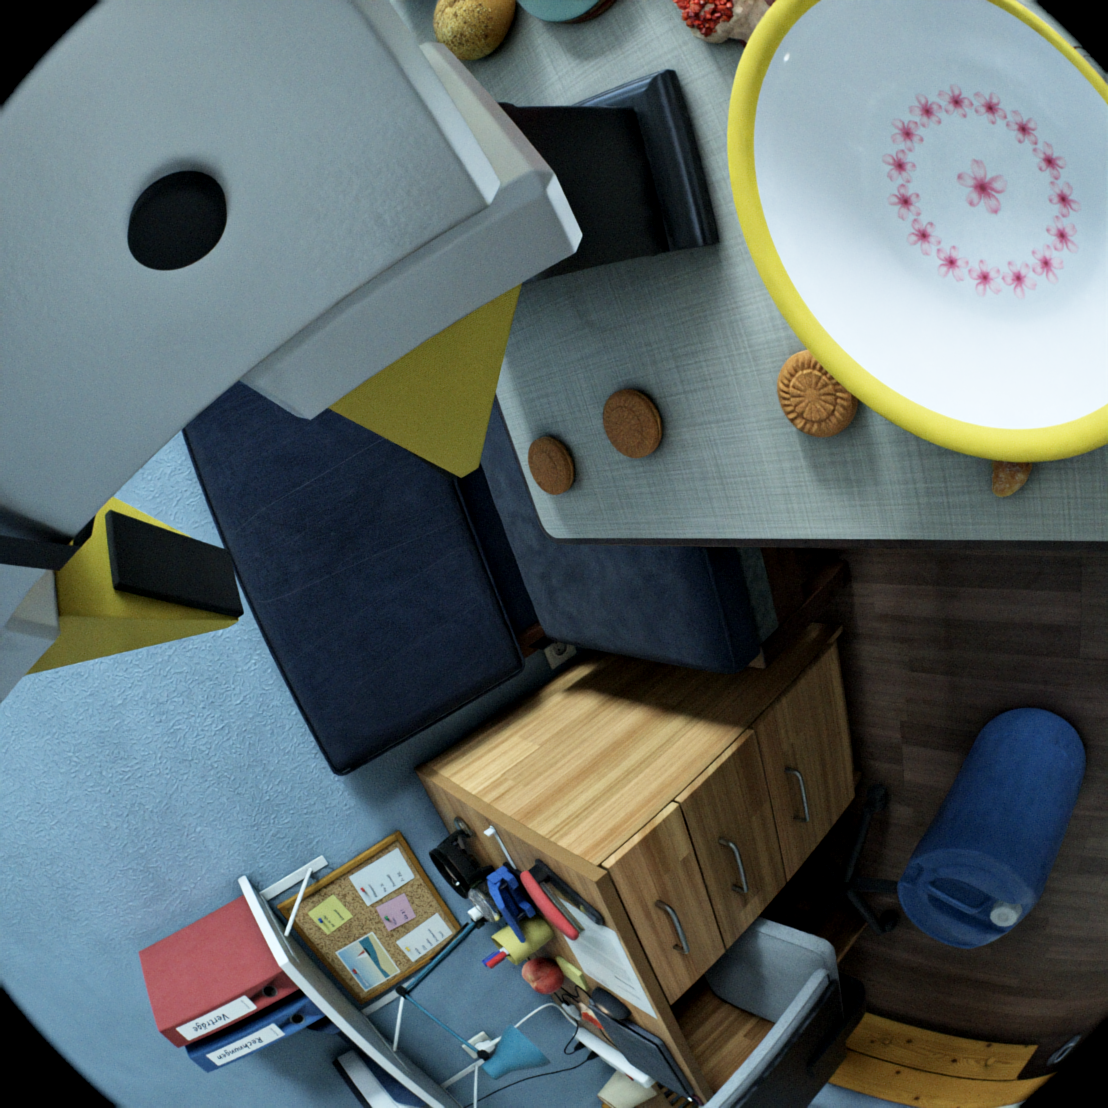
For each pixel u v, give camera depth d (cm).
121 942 87.7
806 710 116.7
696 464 40.9
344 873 120.3
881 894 146.1
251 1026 78.2
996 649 100.3
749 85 22.0
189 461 104.3
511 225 5.0
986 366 22.4
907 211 23.5
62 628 7.5
